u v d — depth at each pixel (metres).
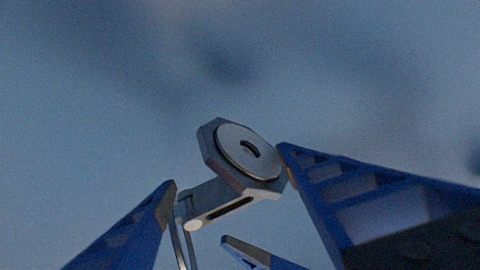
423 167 0.309
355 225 0.067
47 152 0.194
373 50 0.164
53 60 0.138
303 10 0.137
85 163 0.211
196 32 0.138
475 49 0.175
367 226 0.067
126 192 0.255
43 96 0.155
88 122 0.177
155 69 0.152
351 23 0.147
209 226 0.357
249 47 0.150
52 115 0.167
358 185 0.079
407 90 0.198
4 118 0.164
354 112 0.209
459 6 0.147
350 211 0.066
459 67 0.186
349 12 0.141
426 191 0.064
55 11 0.120
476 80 0.200
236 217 0.345
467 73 0.192
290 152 0.119
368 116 0.216
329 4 0.136
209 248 0.434
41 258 0.362
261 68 0.162
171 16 0.130
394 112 0.217
